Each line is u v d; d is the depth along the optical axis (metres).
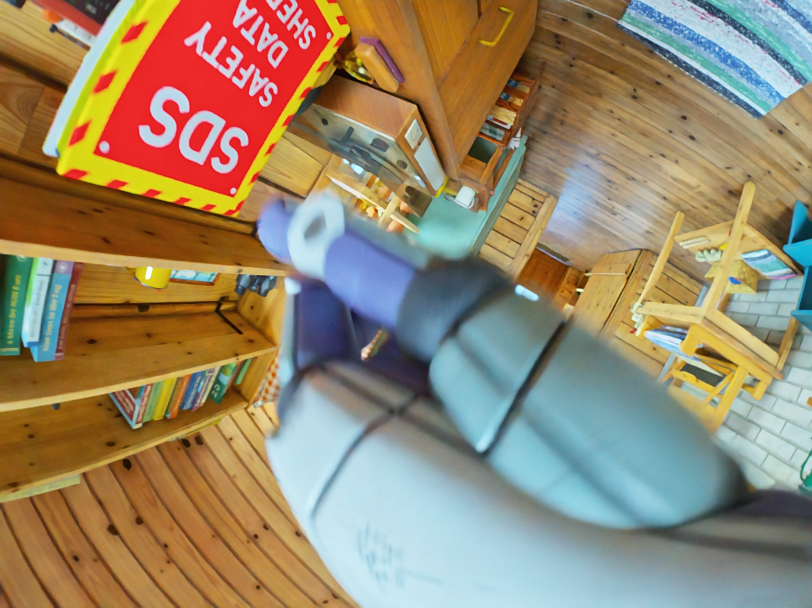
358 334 0.109
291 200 0.084
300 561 0.789
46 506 0.354
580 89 1.327
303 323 0.067
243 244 0.852
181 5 0.211
